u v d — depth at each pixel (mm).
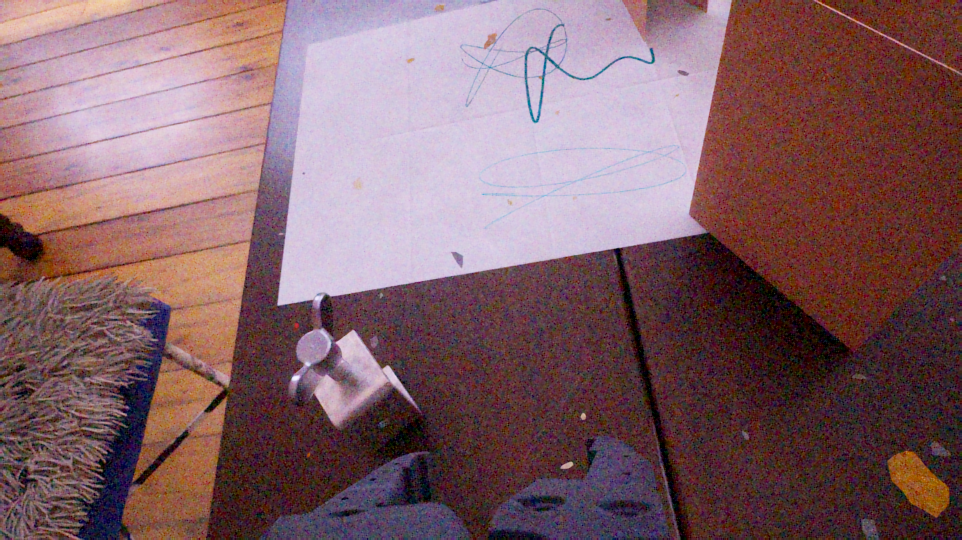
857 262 229
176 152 1552
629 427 271
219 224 1390
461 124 386
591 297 307
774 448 254
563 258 321
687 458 259
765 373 270
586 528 63
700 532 244
